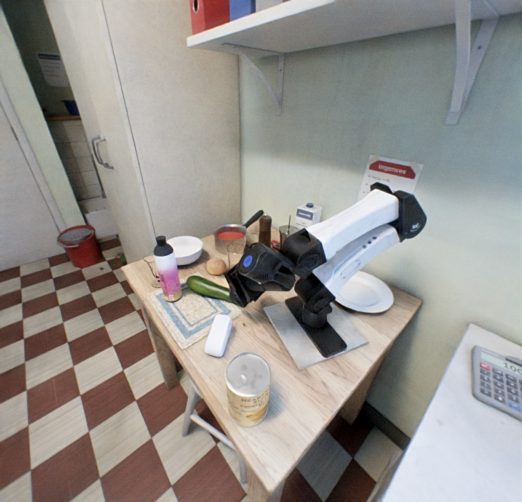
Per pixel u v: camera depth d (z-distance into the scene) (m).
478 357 0.553
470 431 0.443
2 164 1.804
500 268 0.585
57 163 2.004
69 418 1.106
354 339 0.603
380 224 0.506
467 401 0.488
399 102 0.627
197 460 0.980
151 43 0.778
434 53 0.548
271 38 0.637
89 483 0.918
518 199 0.524
